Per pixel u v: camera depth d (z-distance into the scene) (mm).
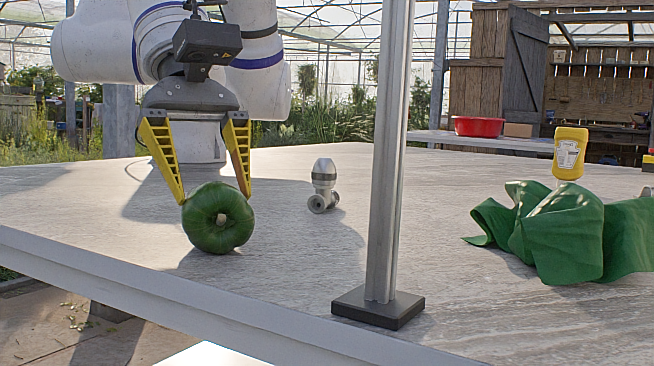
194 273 538
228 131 680
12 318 2367
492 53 5583
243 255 609
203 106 669
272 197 983
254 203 917
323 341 445
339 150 2041
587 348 406
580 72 7386
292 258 607
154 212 806
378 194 441
